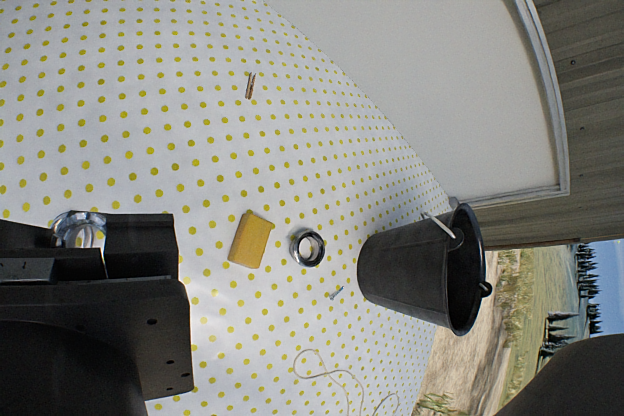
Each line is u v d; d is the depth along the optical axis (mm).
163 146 369
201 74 422
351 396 565
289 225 519
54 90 234
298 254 495
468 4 390
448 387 2716
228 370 385
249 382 405
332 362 542
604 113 463
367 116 754
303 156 566
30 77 199
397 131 864
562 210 970
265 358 437
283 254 501
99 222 107
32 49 192
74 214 103
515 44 417
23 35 172
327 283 564
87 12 252
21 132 199
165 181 368
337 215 611
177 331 59
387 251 557
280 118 537
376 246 602
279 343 463
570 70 436
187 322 59
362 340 616
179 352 64
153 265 67
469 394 3405
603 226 894
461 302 571
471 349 3375
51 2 195
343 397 547
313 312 528
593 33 307
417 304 471
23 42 176
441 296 413
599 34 297
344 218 626
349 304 601
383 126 806
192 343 356
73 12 232
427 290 441
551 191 740
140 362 57
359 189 677
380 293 563
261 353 434
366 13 512
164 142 371
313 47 642
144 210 340
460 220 578
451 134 783
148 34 345
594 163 642
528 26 339
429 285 436
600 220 871
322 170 599
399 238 552
